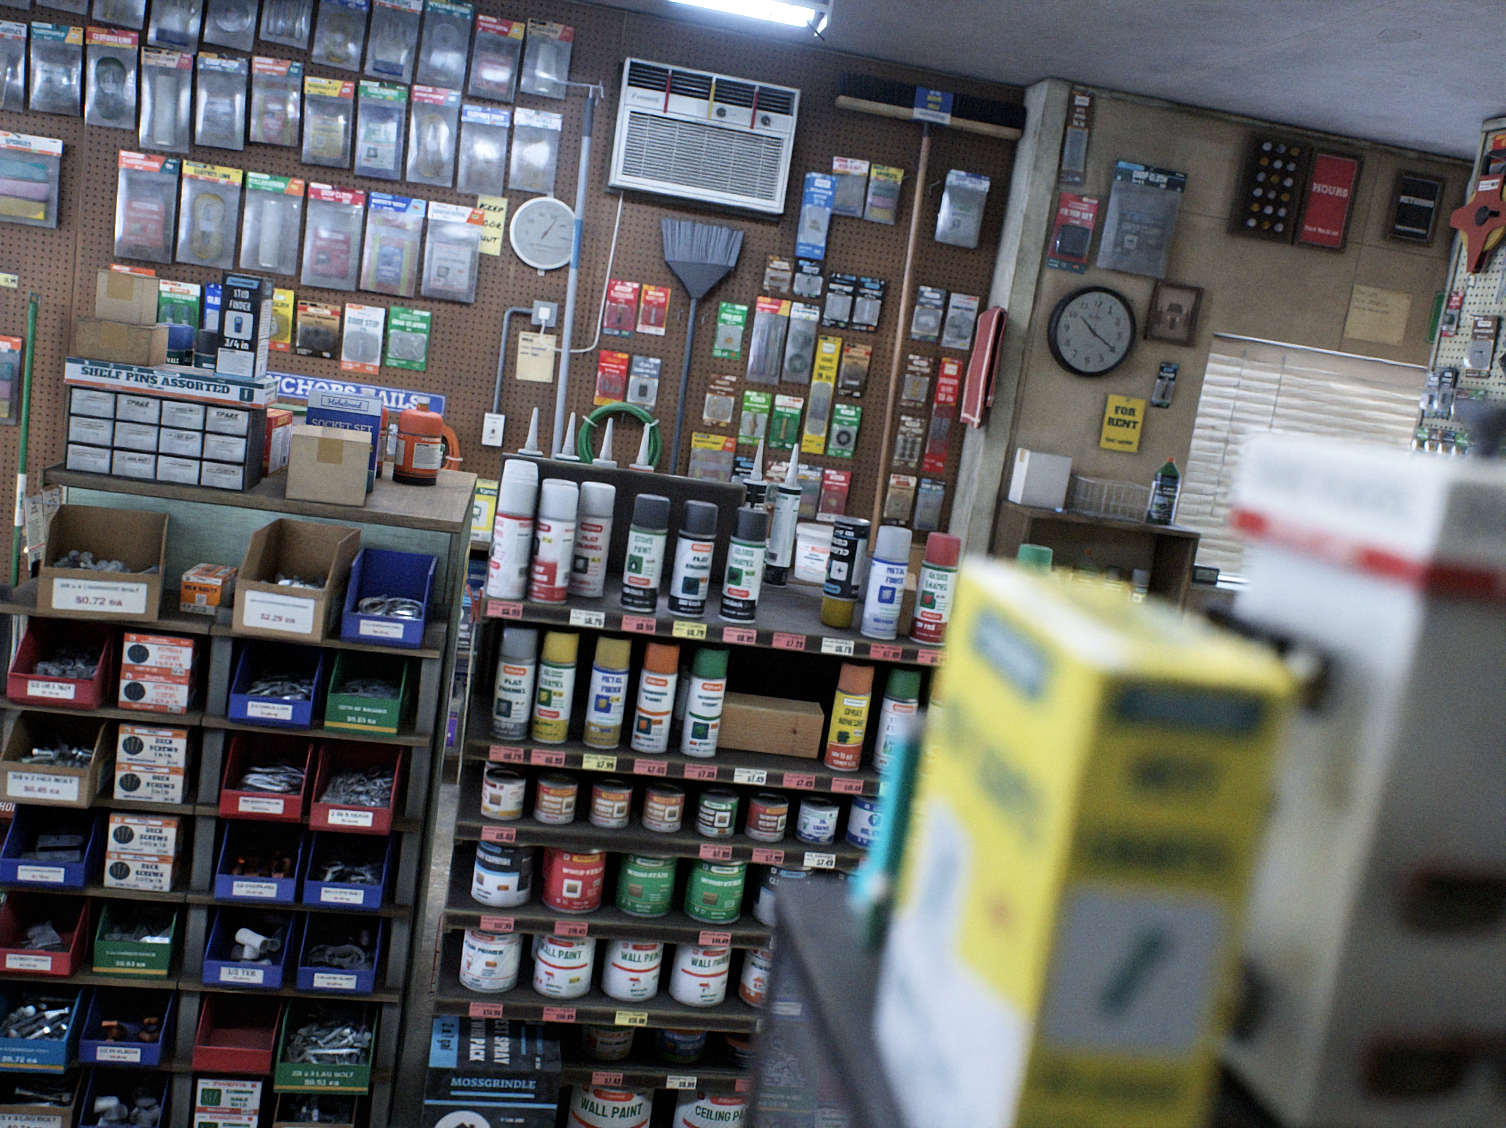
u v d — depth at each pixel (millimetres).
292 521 2647
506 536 2360
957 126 5009
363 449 2711
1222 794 540
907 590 2578
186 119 4643
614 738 2483
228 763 2477
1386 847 651
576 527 2493
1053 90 4861
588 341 4996
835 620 2563
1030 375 5057
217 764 2510
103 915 2536
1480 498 614
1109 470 5175
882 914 861
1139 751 533
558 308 4957
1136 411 5129
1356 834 652
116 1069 2805
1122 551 5244
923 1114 660
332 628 2520
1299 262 5146
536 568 2385
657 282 4997
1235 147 5024
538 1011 2519
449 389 4947
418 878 2813
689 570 2443
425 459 3140
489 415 4942
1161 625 612
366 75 4710
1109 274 5035
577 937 2533
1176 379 5152
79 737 2608
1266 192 5052
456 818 2443
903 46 4727
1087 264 5014
